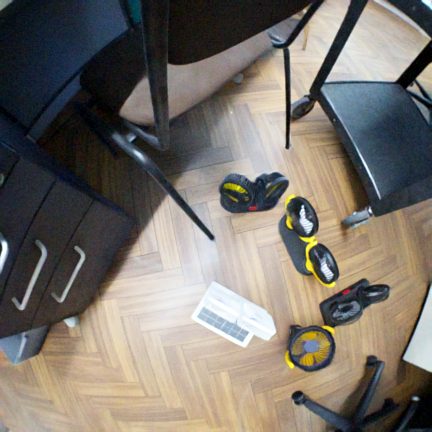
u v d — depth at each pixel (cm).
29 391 54.4
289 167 79.0
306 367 44.7
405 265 70.2
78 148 81.2
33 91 62.1
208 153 80.0
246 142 81.2
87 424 53.3
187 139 81.4
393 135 62.2
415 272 69.3
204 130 82.4
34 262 31.9
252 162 79.3
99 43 76.8
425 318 58.0
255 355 63.8
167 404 58.7
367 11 127.2
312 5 26.0
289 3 16.7
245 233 73.4
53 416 52.2
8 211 22.2
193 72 33.3
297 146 81.2
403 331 63.4
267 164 79.2
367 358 59.9
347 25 37.5
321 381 60.5
